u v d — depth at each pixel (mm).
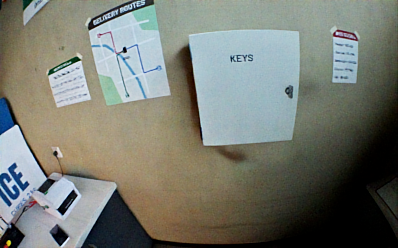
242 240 1043
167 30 449
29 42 466
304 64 442
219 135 513
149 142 669
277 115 456
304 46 413
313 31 380
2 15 330
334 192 716
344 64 403
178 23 435
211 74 424
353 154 576
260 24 406
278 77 402
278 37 349
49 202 495
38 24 421
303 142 583
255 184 721
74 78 556
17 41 454
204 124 501
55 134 741
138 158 723
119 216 818
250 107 456
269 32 347
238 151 639
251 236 1000
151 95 563
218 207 836
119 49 488
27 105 670
